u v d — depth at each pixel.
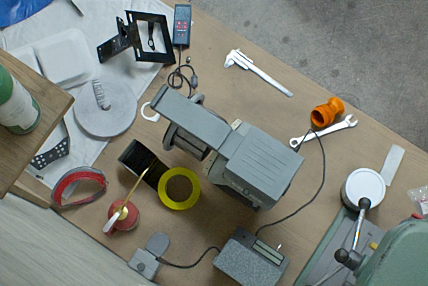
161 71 2.163
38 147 1.145
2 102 0.983
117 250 2.050
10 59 1.165
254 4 3.167
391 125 3.041
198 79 2.156
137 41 2.082
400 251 1.269
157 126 2.127
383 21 3.142
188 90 2.149
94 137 2.120
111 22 2.198
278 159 1.760
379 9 3.155
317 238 2.050
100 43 2.183
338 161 2.097
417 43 3.119
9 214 1.021
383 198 2.072
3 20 2.174
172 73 2.150
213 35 2.186
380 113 3.053
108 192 2.086
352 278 1.730
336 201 2.072
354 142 2.109
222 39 2.183
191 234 2.057
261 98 2.141
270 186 1.747
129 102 2.116
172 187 2.087
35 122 1.127
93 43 2.184
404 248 1.270
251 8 3.163
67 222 1.978
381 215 2.062
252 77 2.156
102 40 2.185
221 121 1.812
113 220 1.943
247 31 3.140
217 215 2.068
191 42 2.182
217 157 1.846
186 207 2.049
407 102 3.062
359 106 3.061
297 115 2.128
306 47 3.121
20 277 0.557
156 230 2.060
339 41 3.125
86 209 2.076
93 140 2.118
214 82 2.154
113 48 2.124
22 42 2.187
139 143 2.025
